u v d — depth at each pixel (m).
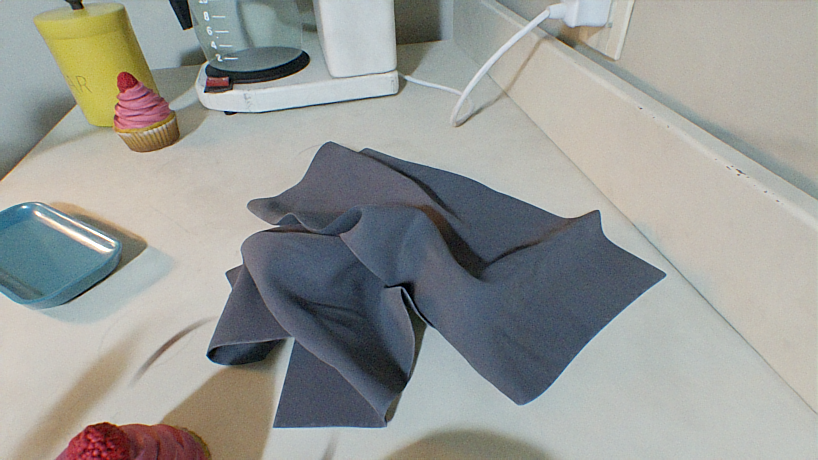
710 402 0.242
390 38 0.541
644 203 0.342
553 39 0.466
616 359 0.266
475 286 0.260
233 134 0.523
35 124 0.790
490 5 0.595
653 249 0.340
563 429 0.234
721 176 0.269
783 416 0.235
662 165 0.317
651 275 0.316
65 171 0.469
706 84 0.313
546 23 0.521
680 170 0.301
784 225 0.234
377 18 0.522
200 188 0.433
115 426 0.169
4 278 0.332
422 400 0.250
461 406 0.246
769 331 0.253
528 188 0.411
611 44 0.401
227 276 0.333
